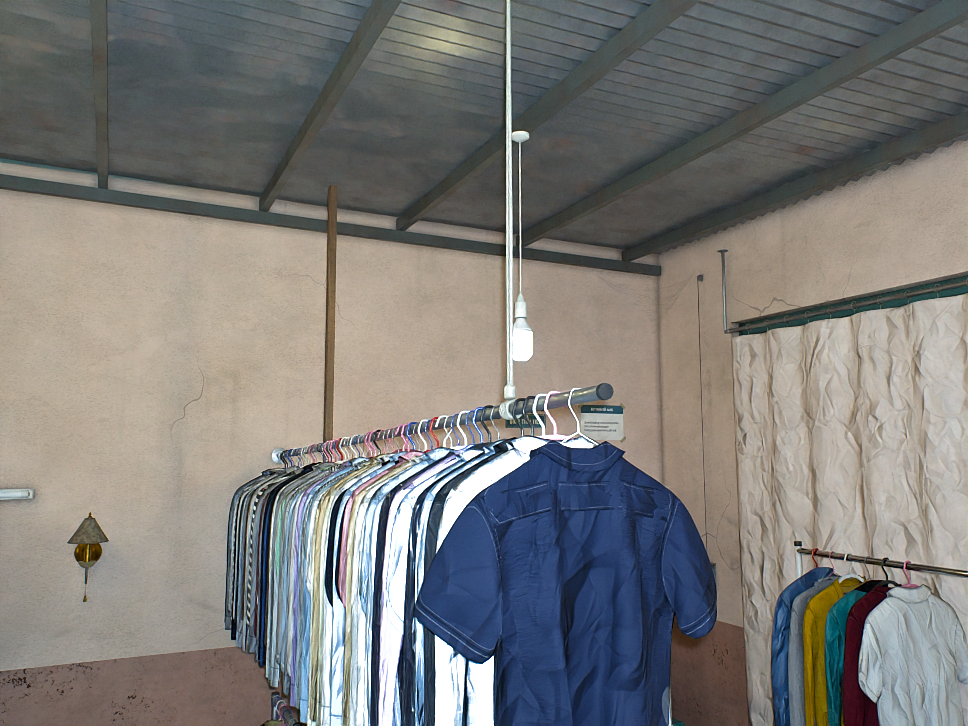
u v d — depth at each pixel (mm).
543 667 1428
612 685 1478
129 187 4069
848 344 3870
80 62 2913
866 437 3714
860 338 3767
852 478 3816
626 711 1454
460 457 1801
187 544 4005
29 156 3801
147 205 4054
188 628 3969
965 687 3278
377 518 1852
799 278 4215
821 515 3920
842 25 2574
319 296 4397
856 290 3891
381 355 4503
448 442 4610
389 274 4571
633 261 5255
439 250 4711
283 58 2830
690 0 2299
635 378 5167
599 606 1514
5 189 3849
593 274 5121
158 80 3021
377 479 2064
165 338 4062
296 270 4361
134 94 3135
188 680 3947
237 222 4263
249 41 2717
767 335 4315
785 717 3365
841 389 3884
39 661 3713
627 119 3285
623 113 3210
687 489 4946
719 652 4635
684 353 5029
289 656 2565
